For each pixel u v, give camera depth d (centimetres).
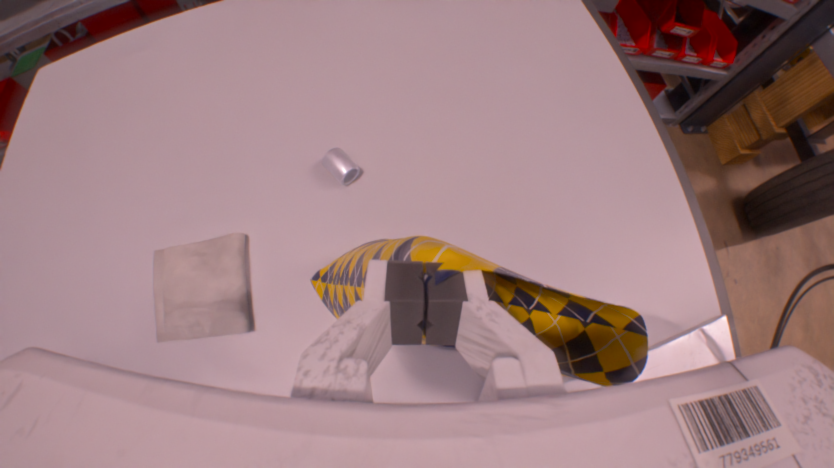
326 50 46.9
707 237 42.6
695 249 41.4
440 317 8.1
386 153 42.0
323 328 35.2
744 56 91.4
